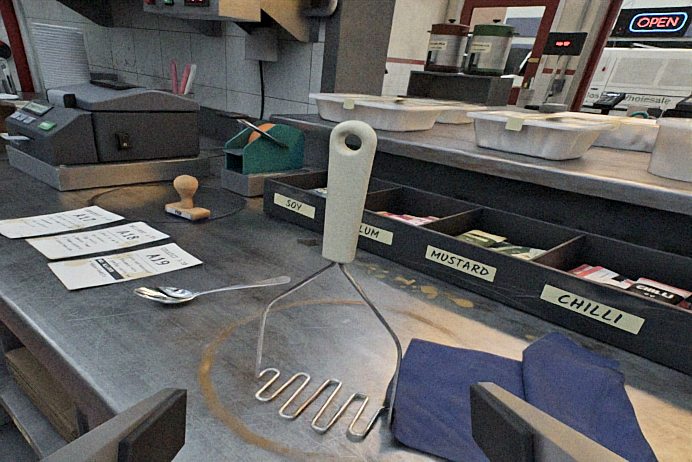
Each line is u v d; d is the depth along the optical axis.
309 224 0.701
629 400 0.369
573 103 5.002
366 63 1.077
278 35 1.109
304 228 0.715
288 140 0.870
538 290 0.495
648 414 0.377
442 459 0.315
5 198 0.733
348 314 0.481
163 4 0.924
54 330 0.420
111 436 0.086
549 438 0.082
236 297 0.496
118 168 0.834
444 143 0.758
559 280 0.477
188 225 0.687
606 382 0.382
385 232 0.607
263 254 0.609
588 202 0.755
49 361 0.406
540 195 0.800
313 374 0.385
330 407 0.351
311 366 0.395
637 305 0.438
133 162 0.856
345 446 0.318
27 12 1.949
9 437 1.111
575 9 4.739
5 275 0.507
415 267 0.592
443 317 0.491
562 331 0.485
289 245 0.645
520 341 0.459
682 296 0.503
